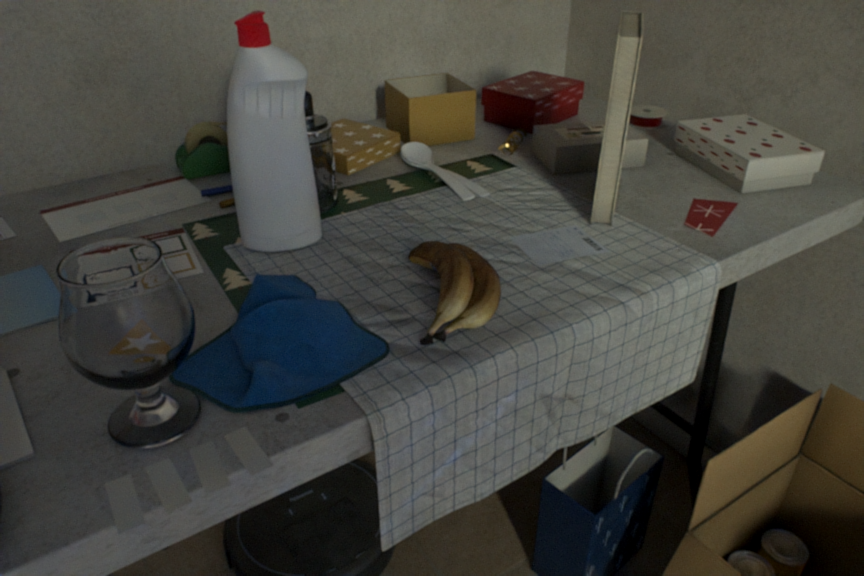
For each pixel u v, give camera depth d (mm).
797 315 1215
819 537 1209
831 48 1036
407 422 609
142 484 525
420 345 673
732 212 928
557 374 711
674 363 844
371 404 599
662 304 767
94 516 499
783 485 1216
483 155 1111
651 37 1299
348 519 1290
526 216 917
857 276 1105
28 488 522
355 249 840
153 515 507
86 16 963
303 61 1170
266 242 821
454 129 1152
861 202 964
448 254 725
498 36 1374
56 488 522
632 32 794
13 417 583
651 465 1241
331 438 576
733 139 1020
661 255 825
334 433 576
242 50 723
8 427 573
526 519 1402
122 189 1001
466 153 1120
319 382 622
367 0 1186
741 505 1135
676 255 824
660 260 814
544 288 761
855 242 1092
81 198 975
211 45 1074
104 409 597
